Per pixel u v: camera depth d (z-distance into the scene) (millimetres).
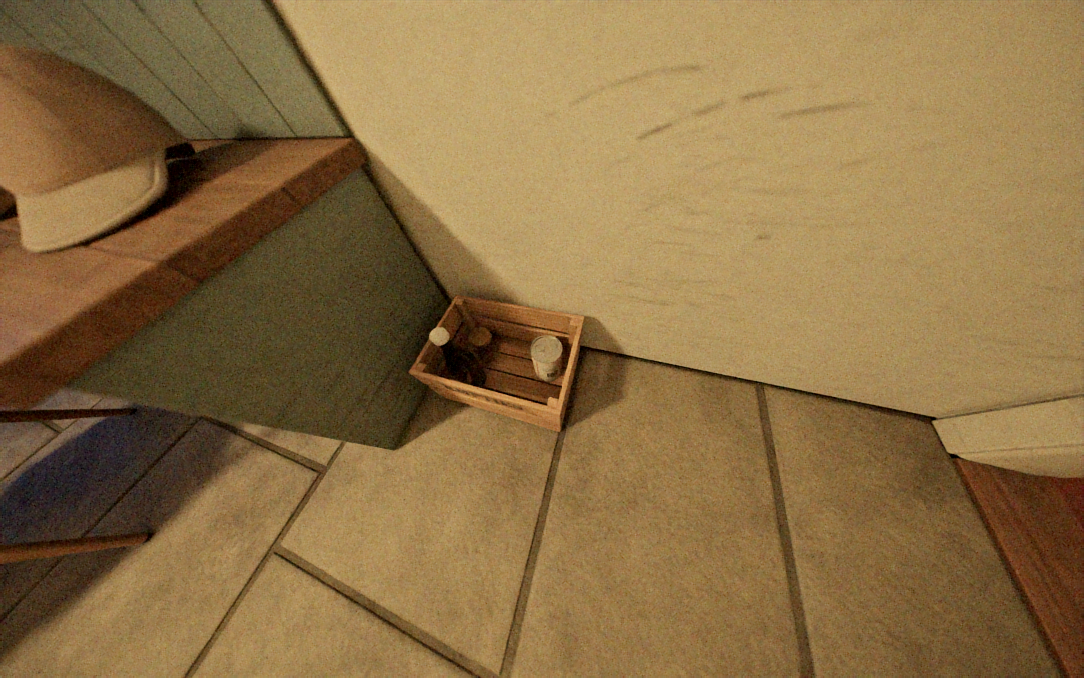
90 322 185
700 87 209
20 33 342
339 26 245
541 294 512
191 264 224
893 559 380
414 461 536
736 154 238
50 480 609
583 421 542
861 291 313
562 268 432
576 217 343
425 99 276
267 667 392
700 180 264
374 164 367
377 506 497
